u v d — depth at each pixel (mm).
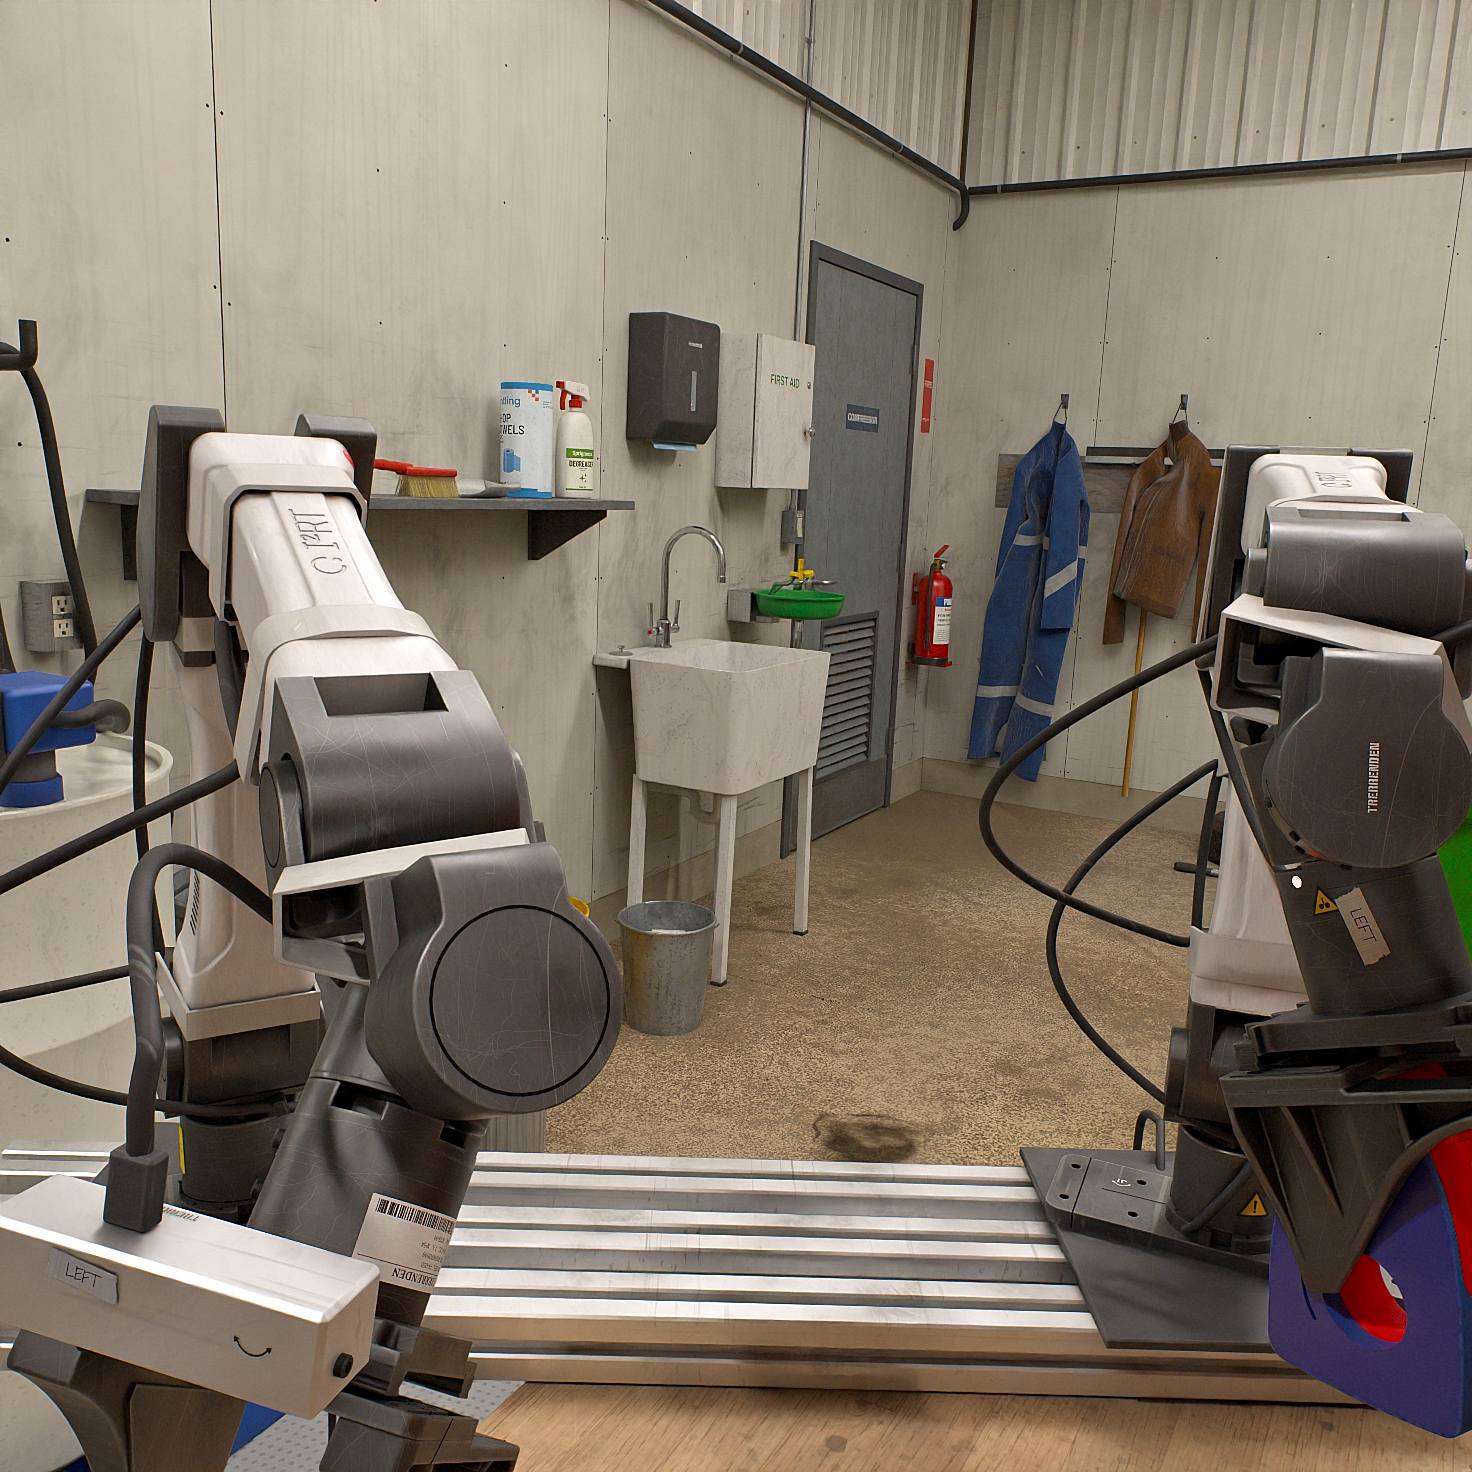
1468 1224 455
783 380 4047
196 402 2414
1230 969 709
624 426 3602
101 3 2164
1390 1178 453
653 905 3395
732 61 3788
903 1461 644
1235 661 510
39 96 2095
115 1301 291
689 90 3668
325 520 510
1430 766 406
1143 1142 2813
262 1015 682
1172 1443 665
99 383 2244
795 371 4108
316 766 392
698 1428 660
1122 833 777
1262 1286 721
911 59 4952
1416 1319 460
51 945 1565
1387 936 464
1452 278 4695
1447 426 4768
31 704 1511
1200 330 5134
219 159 2392
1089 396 5380
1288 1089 469
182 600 586
